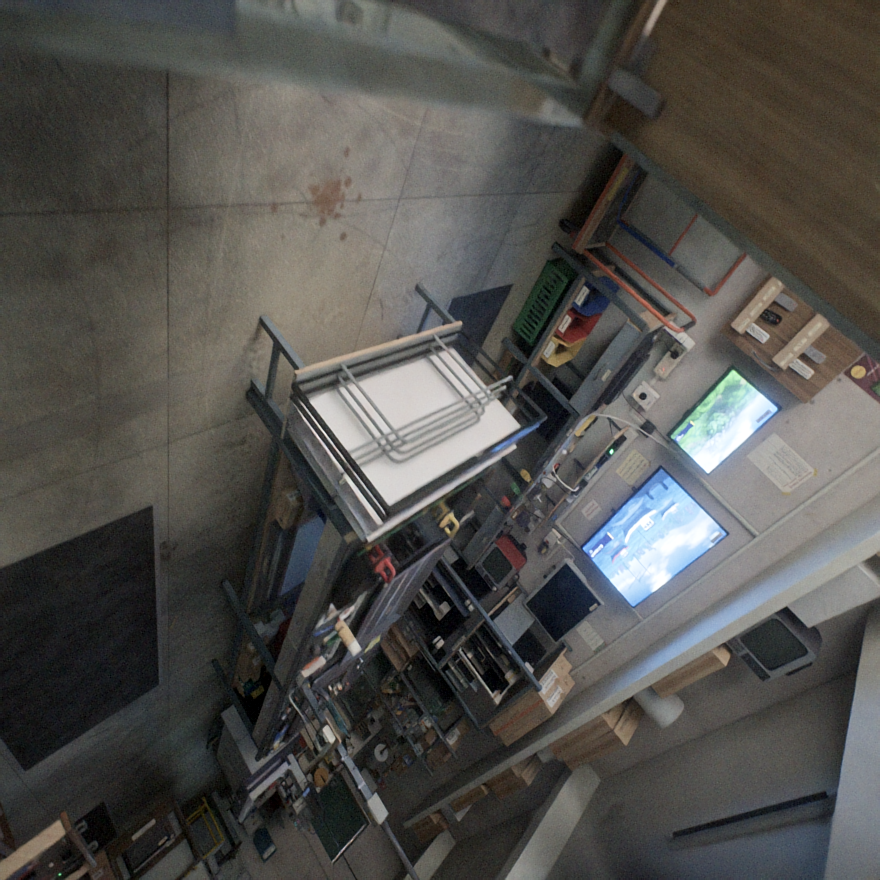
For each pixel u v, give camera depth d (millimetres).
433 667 5827
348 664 3381
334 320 2215
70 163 1168
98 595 2378
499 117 2067
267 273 1783
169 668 3545
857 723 2271
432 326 2850
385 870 8816
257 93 1349
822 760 2695
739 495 3254
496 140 2150
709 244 2972
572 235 2985
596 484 3976
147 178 1303
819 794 2403
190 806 7617
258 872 8186
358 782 2785
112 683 3092
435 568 4905
